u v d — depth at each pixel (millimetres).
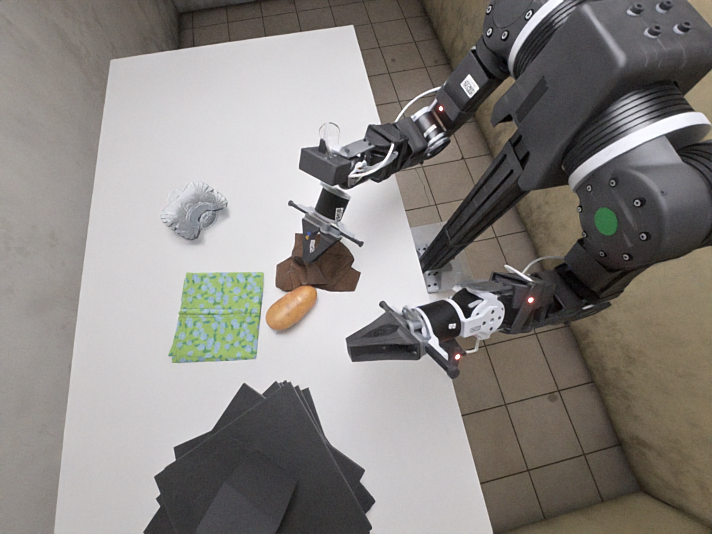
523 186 334
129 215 664
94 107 1064
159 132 742
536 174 310
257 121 751
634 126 222
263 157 714
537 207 1391
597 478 1153
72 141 935
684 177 196
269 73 807
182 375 552
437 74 1874
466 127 1731
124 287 609
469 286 352
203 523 339
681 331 881
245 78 801
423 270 890
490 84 384
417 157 478
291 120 751
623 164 226
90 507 484
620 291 355
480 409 1239
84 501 487
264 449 467
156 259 629
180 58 830
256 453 454
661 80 220
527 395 1255
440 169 1635
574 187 277
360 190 682
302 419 481
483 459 1178
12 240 697
